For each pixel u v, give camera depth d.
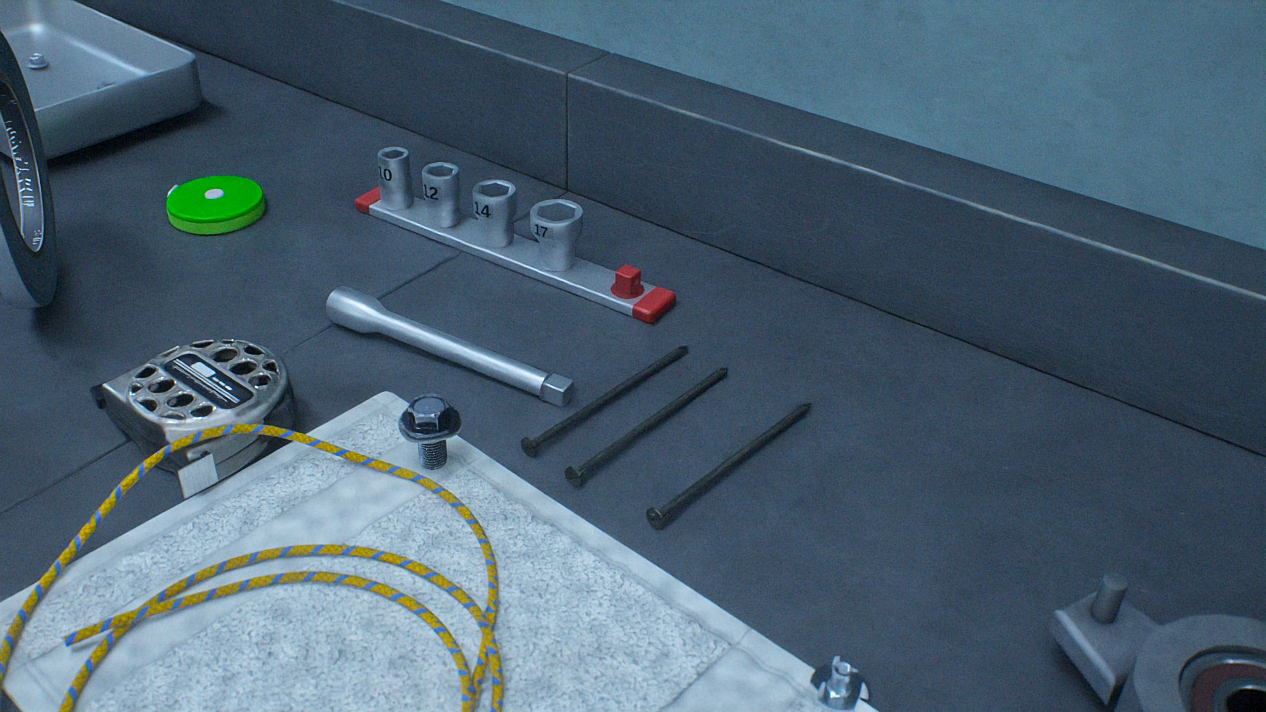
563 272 0.584
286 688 0.376
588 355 0.538
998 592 0.424
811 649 0.401
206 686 0.376
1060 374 0.530
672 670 0.386
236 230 0.622
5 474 0.462
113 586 0.410
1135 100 0.495
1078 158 0.521
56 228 0.619
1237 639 0.356
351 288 0.579
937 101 0.549
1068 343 0.520
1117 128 0.505
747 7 0.588
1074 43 0.500
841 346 0.549
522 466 0.474
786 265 0.596
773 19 0.582
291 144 0.708
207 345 0.499
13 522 0.440
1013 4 0.508
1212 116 0.480
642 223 0.639
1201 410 0.497
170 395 0.460
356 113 0.746
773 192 0.580
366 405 0.496
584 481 0.467
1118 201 0.519
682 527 0.447
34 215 0.568
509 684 0.380
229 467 0.454
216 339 0.540
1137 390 0.511
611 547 0.431
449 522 0.440
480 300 0.573
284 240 0.615
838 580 0.427
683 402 0.505
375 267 0.595
